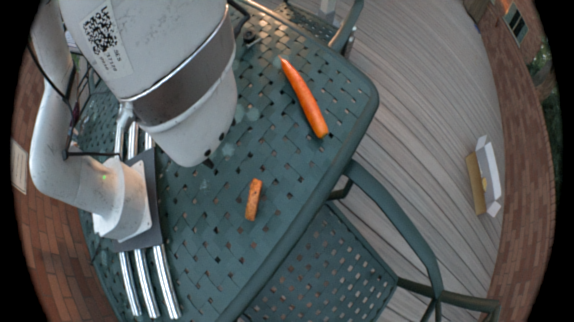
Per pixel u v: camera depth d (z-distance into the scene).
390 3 1.812
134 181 0.271
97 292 0.435
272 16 0.498
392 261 0.951
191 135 0.102
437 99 1.350
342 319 0.514
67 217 0.472
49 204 0.307
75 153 0.124
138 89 0.056
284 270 0.571
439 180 1.111
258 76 0.426
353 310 0.524
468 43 1.922
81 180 0.138
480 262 0.865
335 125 0.393
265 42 0.462
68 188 0.108
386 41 1.522
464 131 1.269
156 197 0.306
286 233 0.325
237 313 0.275
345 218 0.625
